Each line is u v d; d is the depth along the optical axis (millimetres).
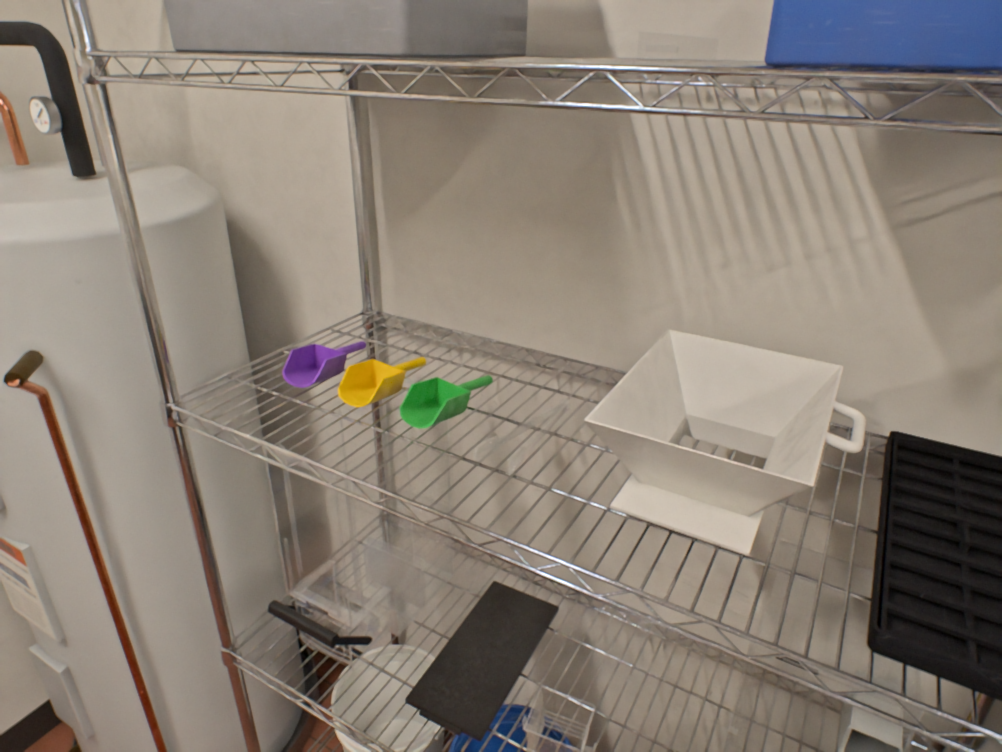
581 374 1156
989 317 840
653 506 725
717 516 711
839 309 926
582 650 1454
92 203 1048
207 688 1472
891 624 621
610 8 929
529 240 1135
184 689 1439
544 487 822
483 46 794
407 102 1155
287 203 1397
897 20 466
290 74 635
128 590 1289
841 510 1034
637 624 1281
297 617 1093
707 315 1025
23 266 1000
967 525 715
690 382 915
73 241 1016
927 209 830
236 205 1480
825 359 961
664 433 843
